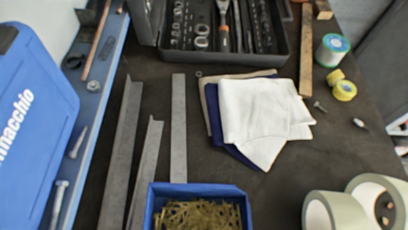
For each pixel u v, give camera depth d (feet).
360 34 3.857
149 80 1.835
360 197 1.340
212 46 2.049
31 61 0.776
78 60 1.305
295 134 1.605
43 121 0.853
